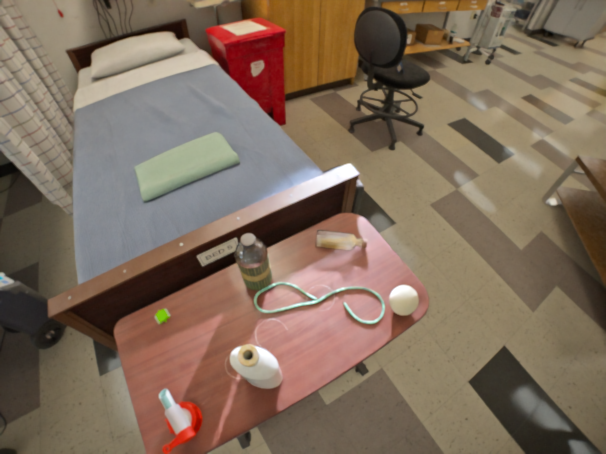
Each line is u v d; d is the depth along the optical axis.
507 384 1.197
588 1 4.036
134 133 1.209
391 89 2.103
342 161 2.109
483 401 1.158
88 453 1.000
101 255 0.824
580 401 1.136
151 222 0.903
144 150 1.131
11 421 1.051
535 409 1.123
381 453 1.049
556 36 4.888
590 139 2.520
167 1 1.886
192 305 0.699
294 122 2.402
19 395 1.111
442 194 1.937
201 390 0.579
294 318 0.688
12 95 1.044
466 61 3.526
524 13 4.792
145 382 0.579
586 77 3.586
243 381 0.596
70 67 1.830
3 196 1.893
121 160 1.092
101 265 0.803
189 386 0.582
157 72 1.602
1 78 0.997
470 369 1.250
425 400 1.176
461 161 2.163
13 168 2.043
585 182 2.096
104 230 0.882
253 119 1.251
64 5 1.583
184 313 0.685
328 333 0.667
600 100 3.119
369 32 1.663
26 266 1.526
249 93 1.995
